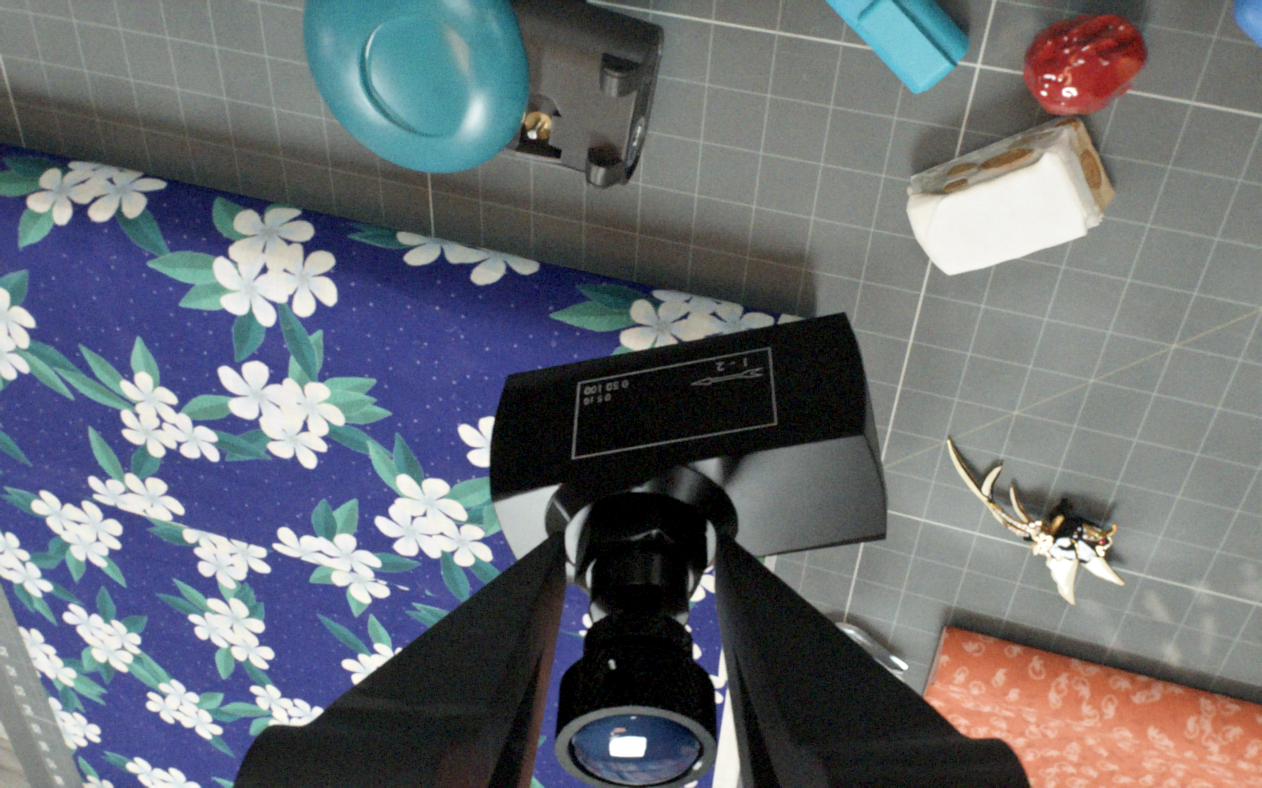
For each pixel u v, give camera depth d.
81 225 0.583
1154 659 0.604
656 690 0.162
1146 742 0.606
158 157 0.608
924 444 0.569
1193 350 0.499
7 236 0.598
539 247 0.569
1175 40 0.430
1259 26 0.332
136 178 0.595
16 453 0.709
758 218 0.523
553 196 0.549
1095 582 0.587
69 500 0.810
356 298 0.555
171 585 0.834
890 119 0.479
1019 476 0.563
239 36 0.550
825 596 0.649
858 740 0.132
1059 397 0.531
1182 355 0.502
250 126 0.579
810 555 0.634
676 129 0.510
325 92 0.458
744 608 0.162
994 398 0.542
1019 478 0.564
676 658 0.167
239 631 0.842
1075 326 0.509
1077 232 0.454
